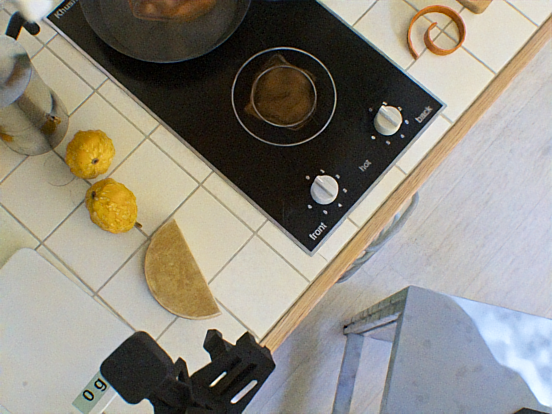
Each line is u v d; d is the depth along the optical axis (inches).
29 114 34.29
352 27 40.66
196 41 39.98
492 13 41.26
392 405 41.74
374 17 41.02
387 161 38.94
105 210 35.56
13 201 38.19
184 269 36.46
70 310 36.32
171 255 36.64
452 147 39.44
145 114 39.43
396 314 45.78
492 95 40.14
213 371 25.93
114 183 36.00
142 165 38.79
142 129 39.23
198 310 36.04
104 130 39.17
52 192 38.35
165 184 38.59
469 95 40.13
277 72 39.87
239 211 38.37
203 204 38.41
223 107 39.39
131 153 38.97
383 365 71.59
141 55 39.72
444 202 75.38
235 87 39.66
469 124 39.73
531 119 77.63
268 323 37.13
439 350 42.49
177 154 38.97
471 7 40.83
